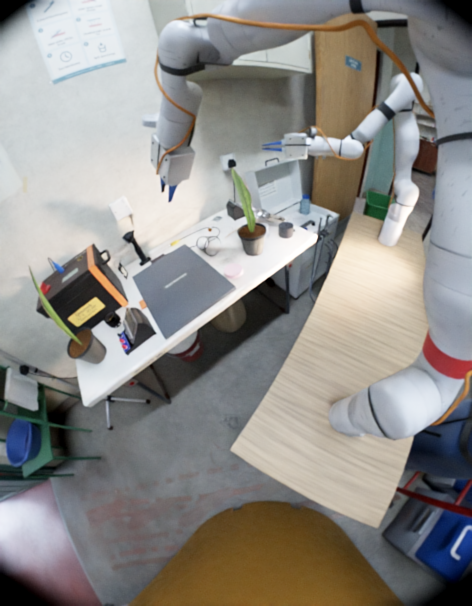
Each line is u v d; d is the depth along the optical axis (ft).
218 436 3.179
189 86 0.633
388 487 0.901
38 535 1.446
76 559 1.320
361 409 0.858
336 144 1.722
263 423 1.474
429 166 9.746
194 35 0.379
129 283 2.709
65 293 1.738
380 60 3.142
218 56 0.509
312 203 4.406
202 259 2.654
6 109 0.761
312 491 1.047
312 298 4.662
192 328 2.088
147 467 2.856
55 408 3.428
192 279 2.433
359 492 0.949
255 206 3.796
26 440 2.048
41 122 1.134
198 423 3.379
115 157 2.008
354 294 2.137
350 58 1.962
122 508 2.278
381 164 6.966
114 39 0.943
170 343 1.991
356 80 2.414
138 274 2.705
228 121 2.606
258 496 2.389
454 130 0.233
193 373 4.077
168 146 0.959
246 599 0.447
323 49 1.689
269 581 0.609
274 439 1.373
